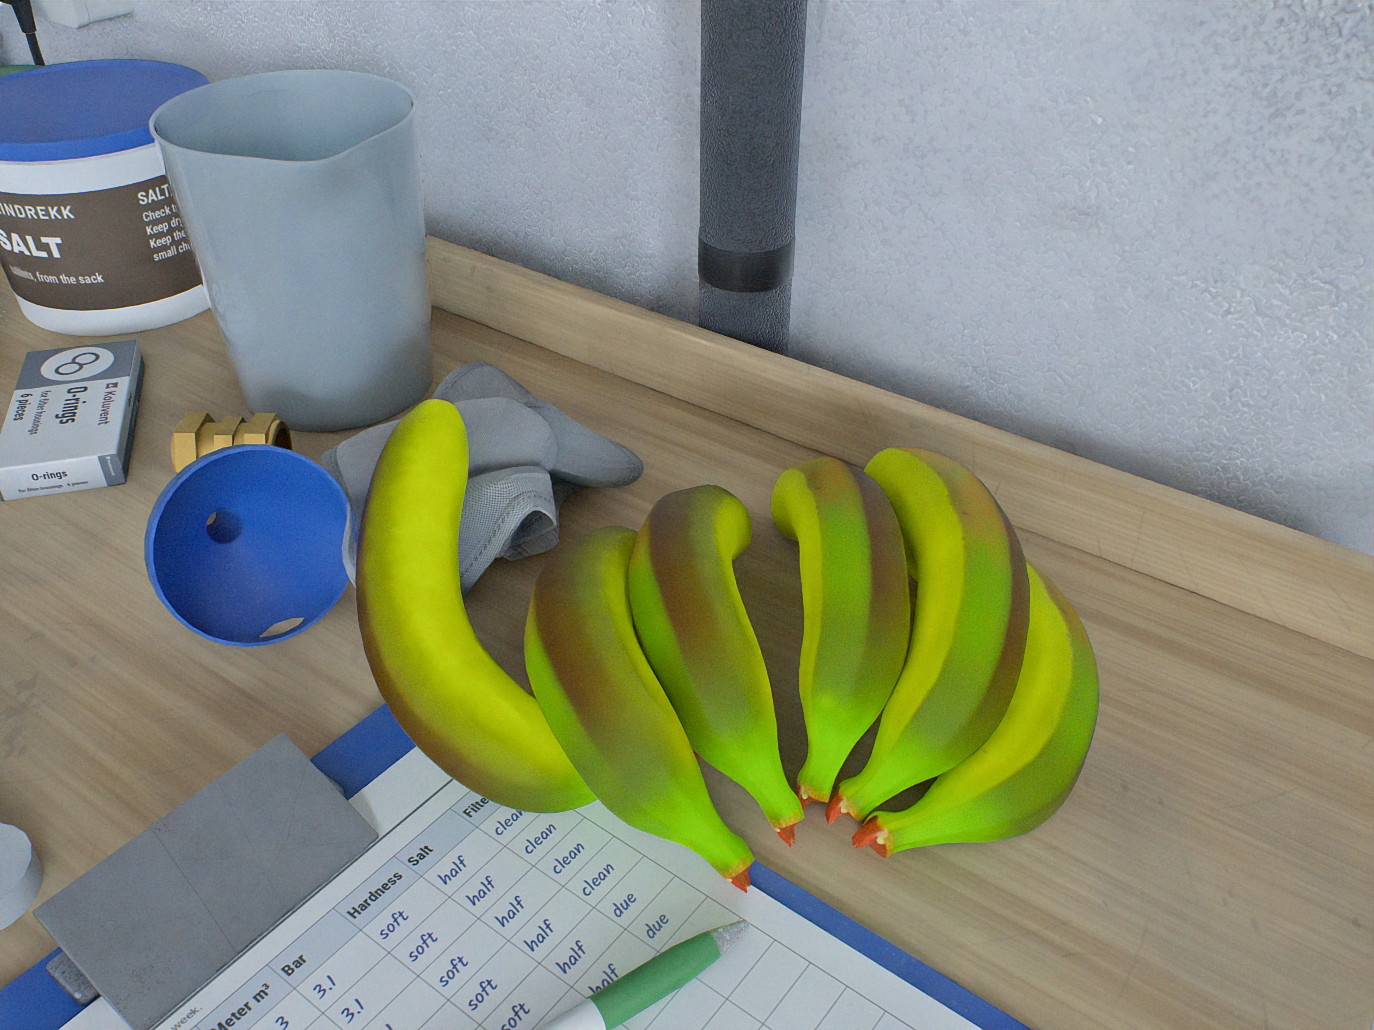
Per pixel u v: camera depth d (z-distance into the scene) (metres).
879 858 0.409
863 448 0.583
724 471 0.589
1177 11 0.490
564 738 0.386
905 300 0.632
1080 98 0.529
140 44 0.914
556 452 0.516
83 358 0.639
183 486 0.476
